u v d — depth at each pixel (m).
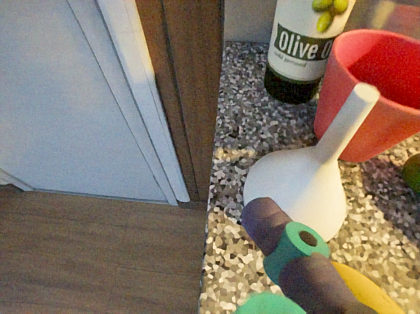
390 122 0.153
